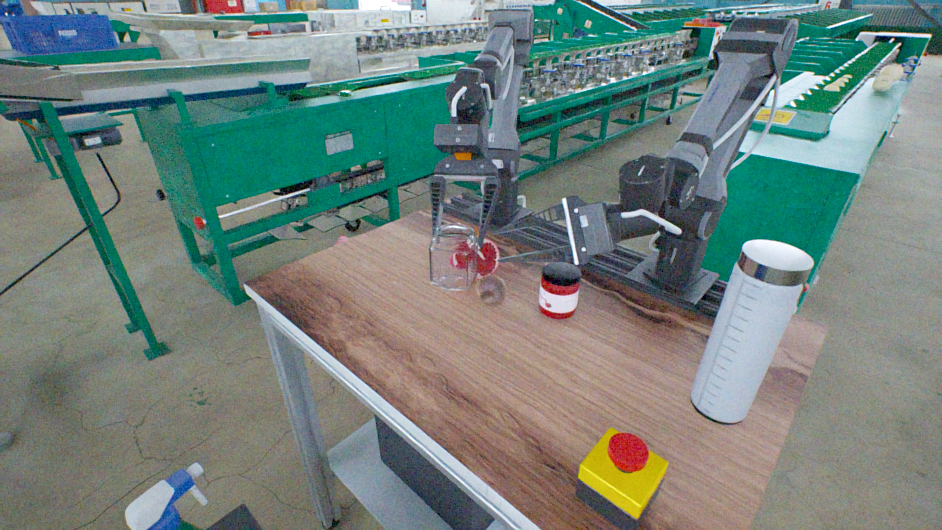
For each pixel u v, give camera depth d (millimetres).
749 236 1445
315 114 1930
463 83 708
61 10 15981
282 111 1828
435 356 707
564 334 752
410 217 1137
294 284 879
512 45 915
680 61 4688
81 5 16307
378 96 2121
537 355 709
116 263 1671
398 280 891
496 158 1011
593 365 690
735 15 7542
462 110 699
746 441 574
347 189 2445
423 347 724
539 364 692
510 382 660
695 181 678
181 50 3997
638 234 657
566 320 783
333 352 715
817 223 1310
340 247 1005
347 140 2086
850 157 1325
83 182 1520
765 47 665
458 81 711
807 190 1297
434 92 2372
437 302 829
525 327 767
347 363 694
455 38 6227
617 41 4198
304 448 1087
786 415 609
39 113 1445
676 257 807
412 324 774
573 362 695
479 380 663
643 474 475
